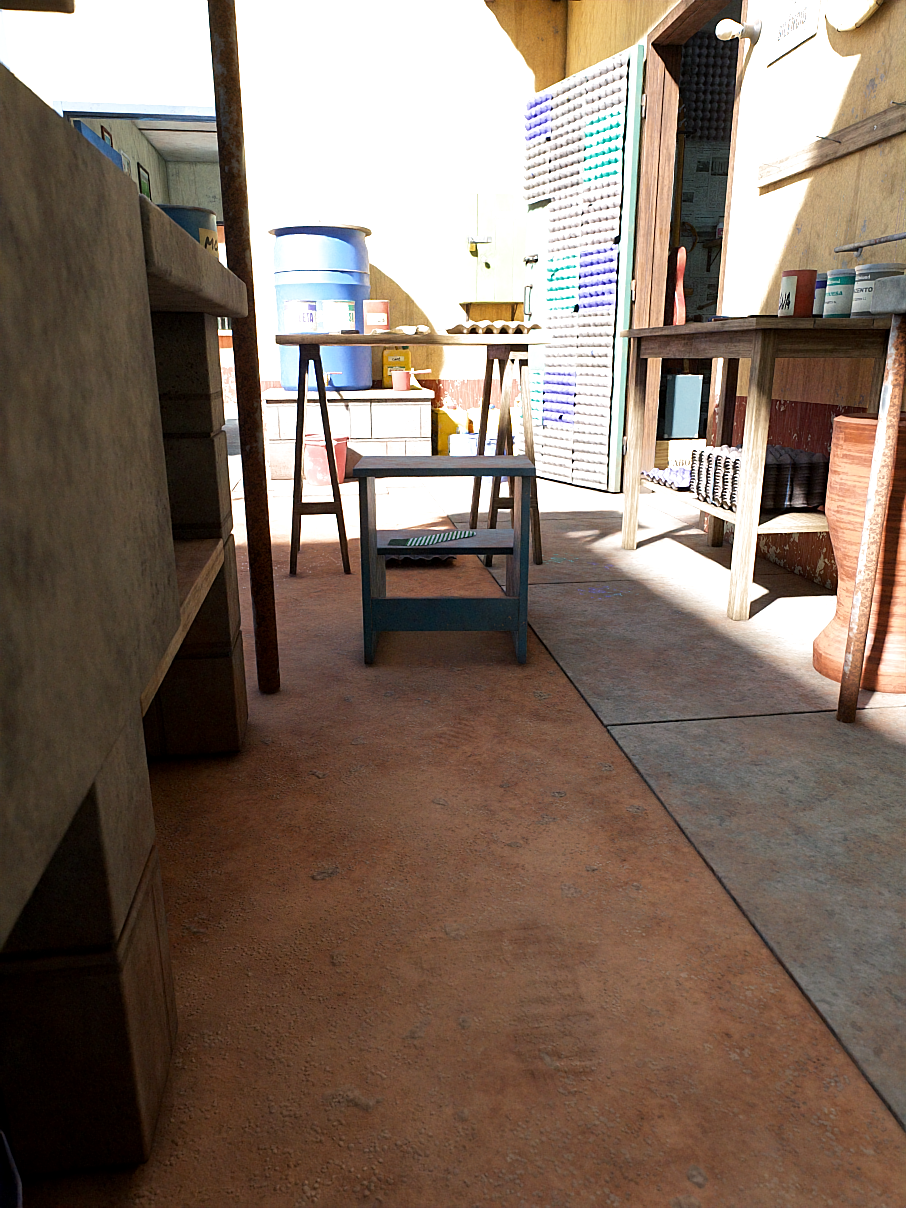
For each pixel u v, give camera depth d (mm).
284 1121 781
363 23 4779
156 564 638
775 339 2028
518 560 1895
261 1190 717
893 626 1741
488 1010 913
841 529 1744
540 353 4670
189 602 1047
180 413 1315
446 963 984
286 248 4570
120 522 537
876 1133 767
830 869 1149
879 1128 772
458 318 5312
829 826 1254
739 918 1061
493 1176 728
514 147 5077
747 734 1559
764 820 1270
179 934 1035
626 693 1751
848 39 2329
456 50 4885
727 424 2966
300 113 4861
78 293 467
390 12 4783
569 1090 813
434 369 5380
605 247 4013
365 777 1420
